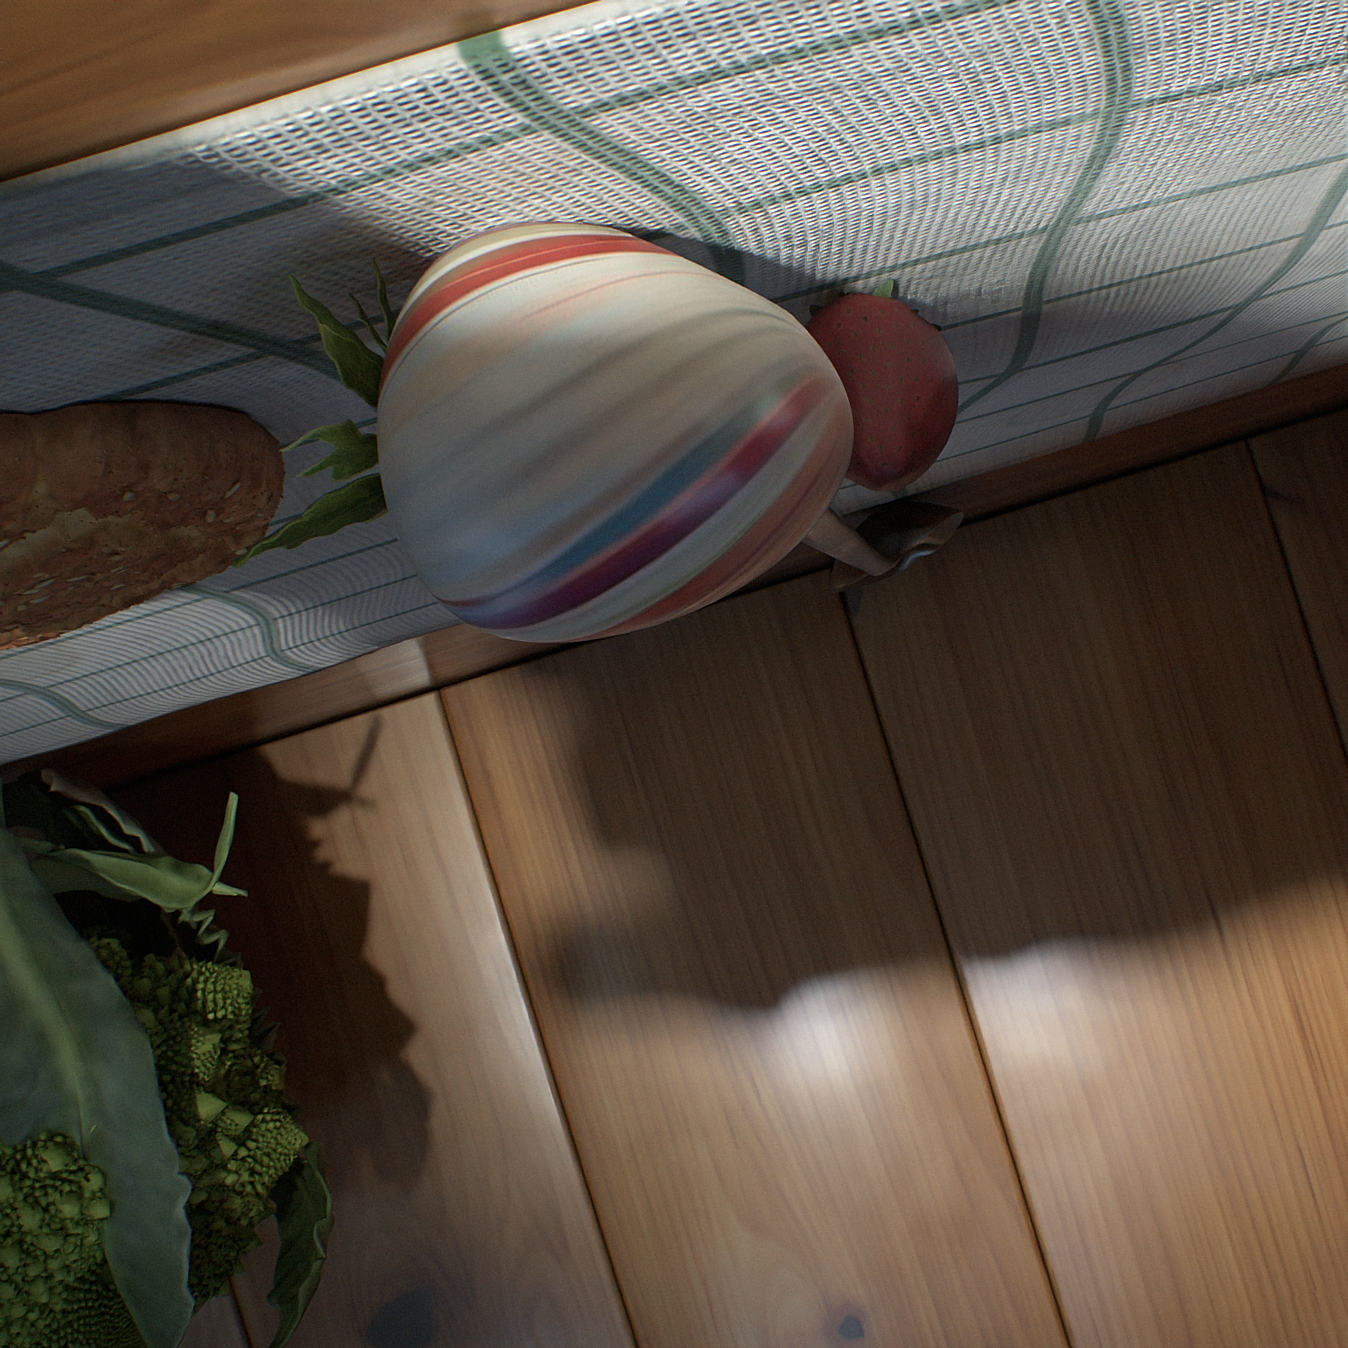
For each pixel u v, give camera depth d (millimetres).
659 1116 609
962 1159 603
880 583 611
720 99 180
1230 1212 597
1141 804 604
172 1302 433
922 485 487
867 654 611
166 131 152
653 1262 608
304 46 145
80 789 477
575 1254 609
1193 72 217
